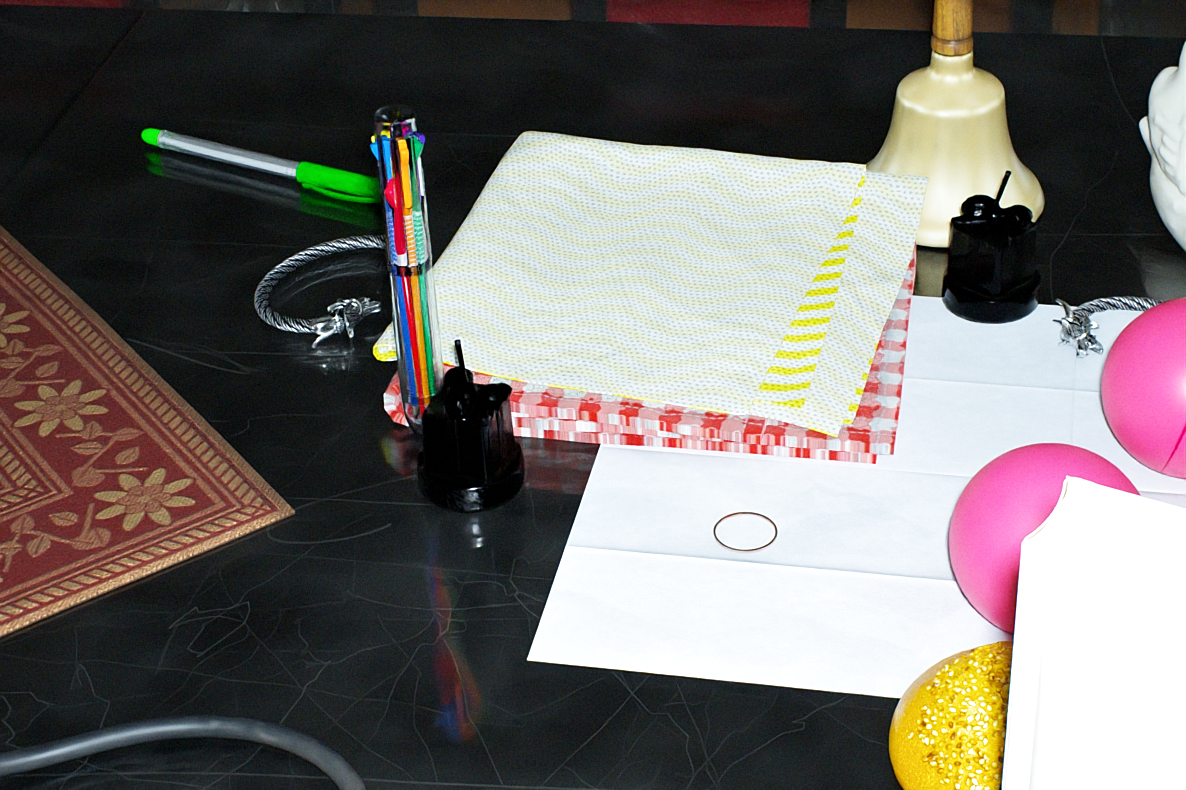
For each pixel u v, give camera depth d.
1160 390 0.736
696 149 0.926
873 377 0.817
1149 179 0.915
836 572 0.736
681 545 0.752
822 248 0.873
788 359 0.810
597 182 0.922
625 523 0.764
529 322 0.838
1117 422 0.754
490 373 0.809
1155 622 0.447
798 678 0.693
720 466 0.789
